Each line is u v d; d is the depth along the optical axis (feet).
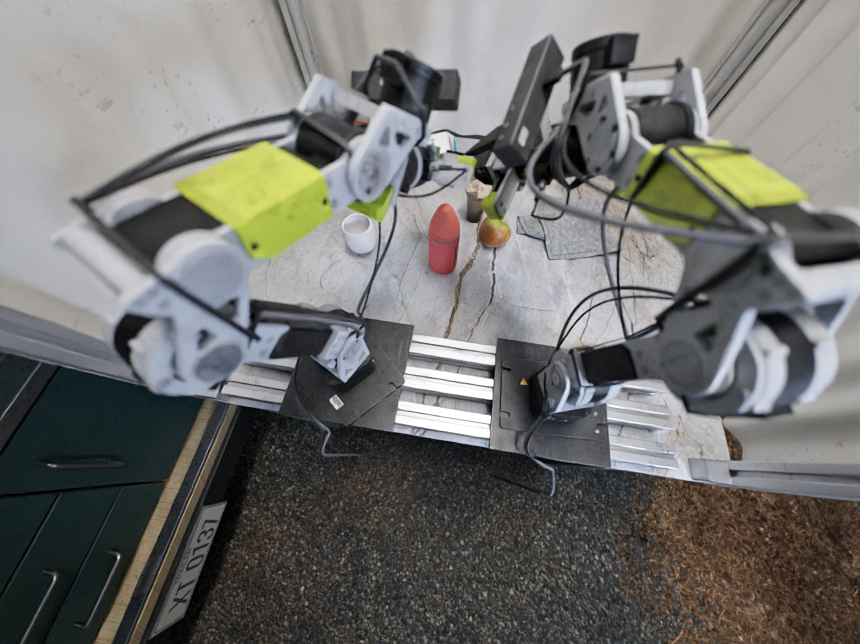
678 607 3.551
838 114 1.490
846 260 0.519
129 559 2.427
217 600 3.513
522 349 1.813
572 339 2.011
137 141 1.409
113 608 2.340
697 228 0.614
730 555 3.774
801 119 1.647
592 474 4.150
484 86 2.513
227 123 1.879
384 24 2.215
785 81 1.782
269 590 3.563
